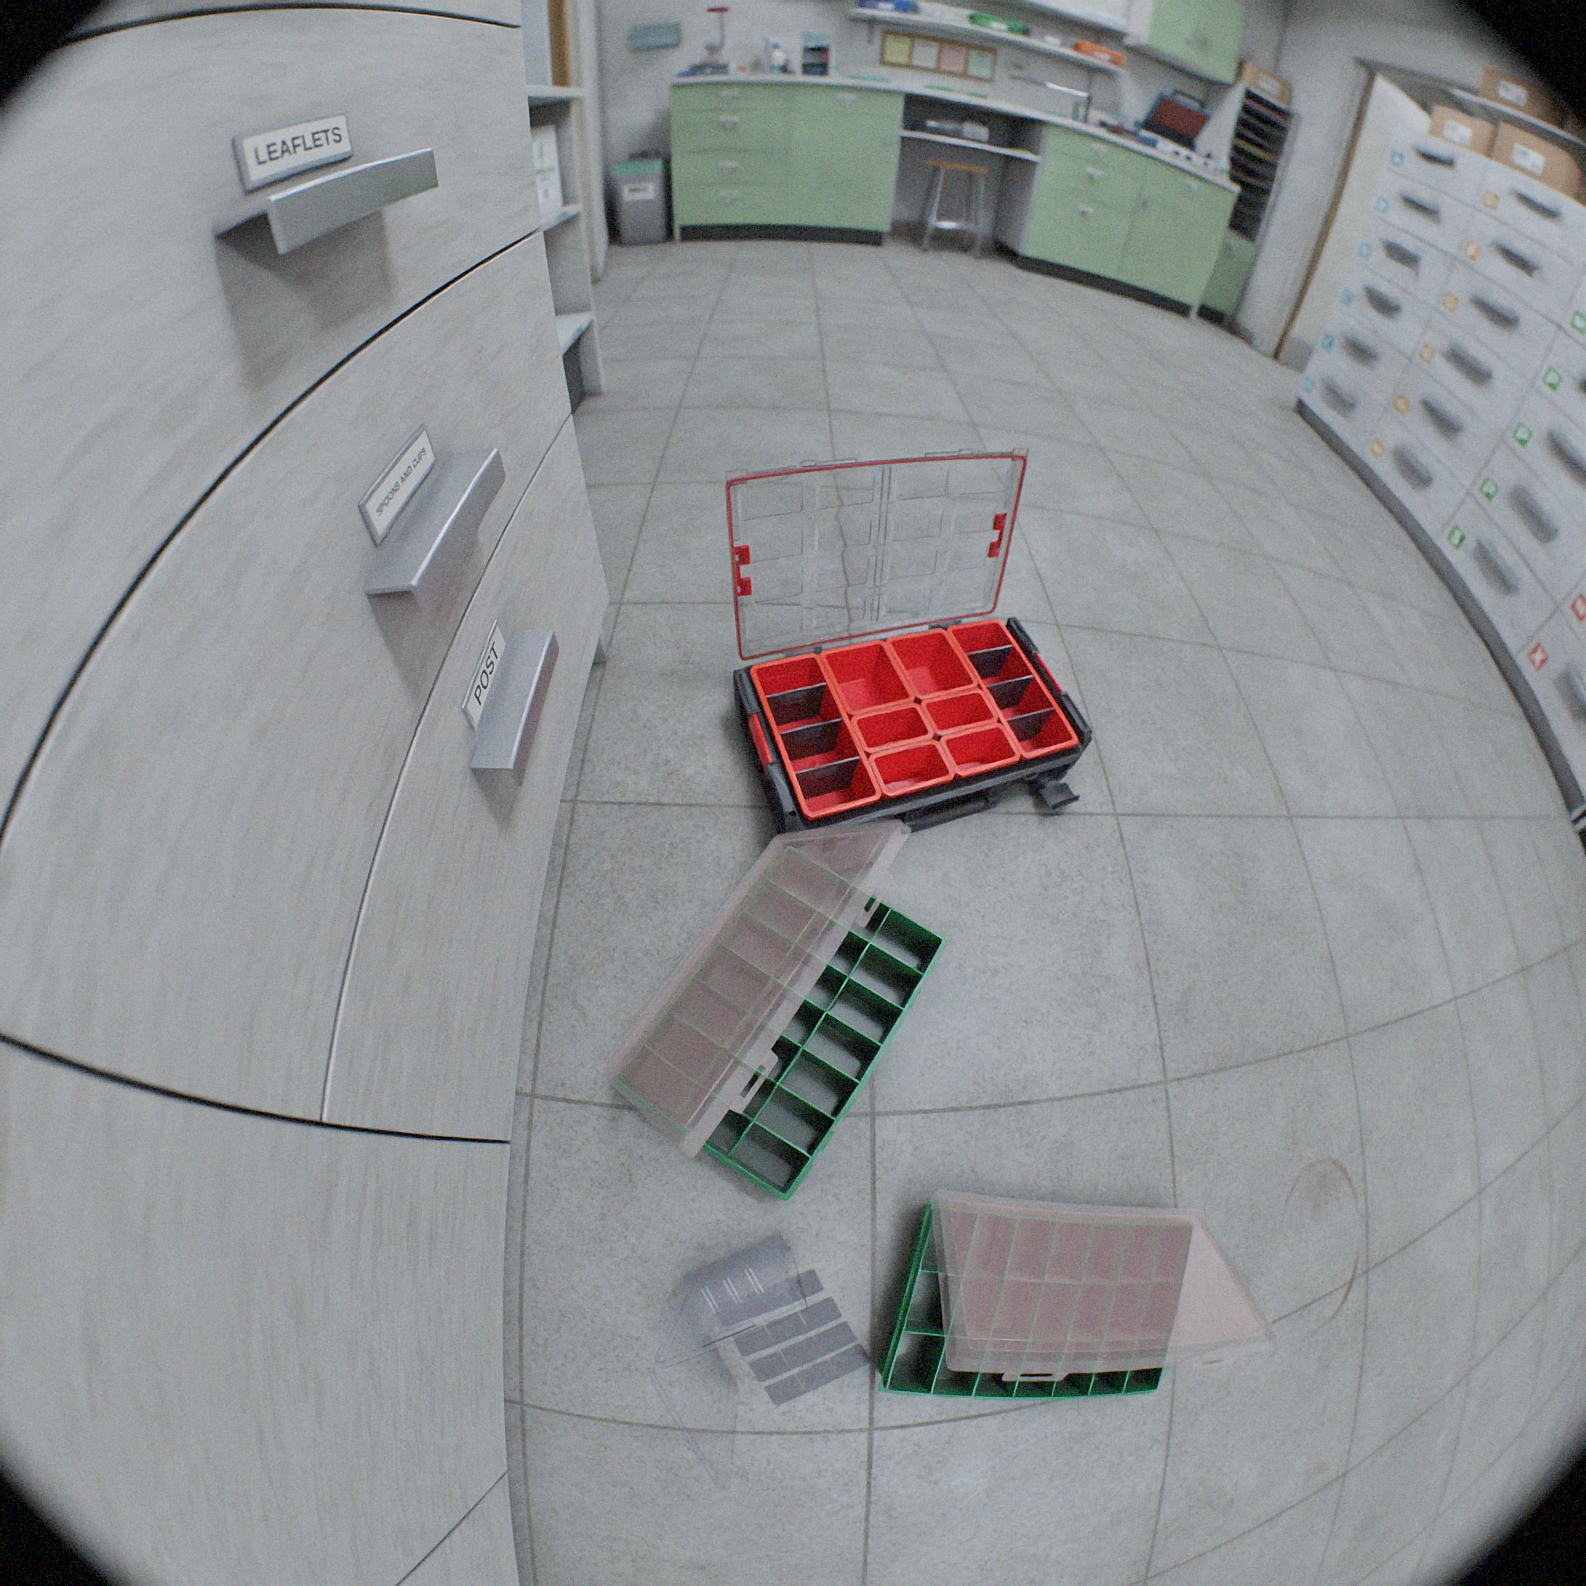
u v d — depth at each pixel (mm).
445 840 360
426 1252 272
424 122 170
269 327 144
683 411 1207
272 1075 184
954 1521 308
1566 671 734
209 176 77
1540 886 662
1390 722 851
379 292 204
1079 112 1730
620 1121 533
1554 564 727
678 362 1368
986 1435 365
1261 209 1791
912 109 1941
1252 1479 268
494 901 435
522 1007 481
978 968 623
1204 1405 346
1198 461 1287
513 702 422
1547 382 539
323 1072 219
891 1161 522
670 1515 314
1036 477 1126
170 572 133
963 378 1385
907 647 784
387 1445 164
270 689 196
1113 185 1812
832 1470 351
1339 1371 323
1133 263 2160
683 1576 267
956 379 1376
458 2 126
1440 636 1045
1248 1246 444
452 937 365
